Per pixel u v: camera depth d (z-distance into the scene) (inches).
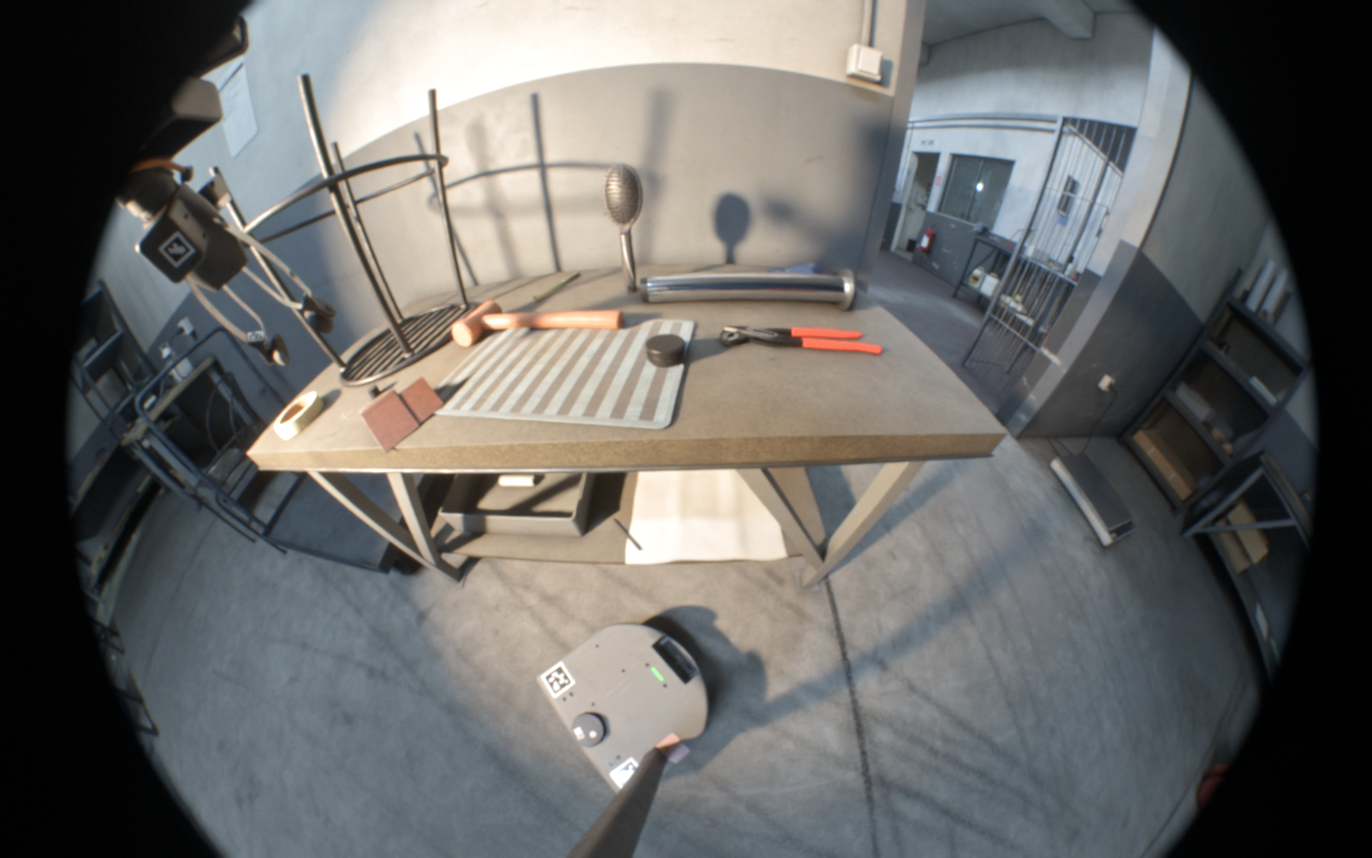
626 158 21.37
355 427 12.21
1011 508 39.79
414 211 21.13
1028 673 22.32
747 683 27.01
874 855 13.27
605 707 20.77
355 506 19.15
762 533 31.67
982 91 71.40
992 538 36.40
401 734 19.12
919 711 22.81
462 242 24.82
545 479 36.10
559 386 13.69
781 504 19.39
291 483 41.28
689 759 21.87
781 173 22.57
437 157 11.62
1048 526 36.46
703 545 30.76
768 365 15.11
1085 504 36.42
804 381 14.22
